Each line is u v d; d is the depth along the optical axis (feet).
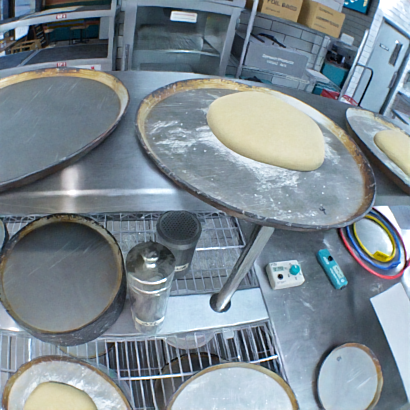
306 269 2.393
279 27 5.940
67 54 5.452
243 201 0.948
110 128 1.025
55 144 1.001
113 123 1.159
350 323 2.040
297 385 1.631
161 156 1.043
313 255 2.521
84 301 1.584
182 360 3.206
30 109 1.175
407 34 8.799
